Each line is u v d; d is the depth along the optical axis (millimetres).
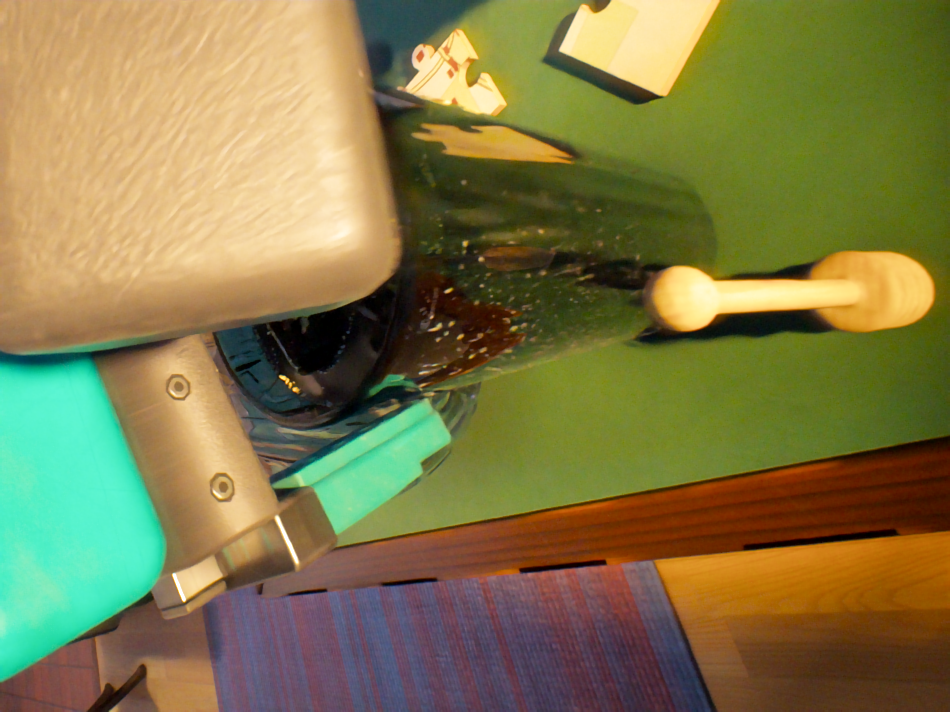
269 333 196
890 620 742
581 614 1031
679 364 236
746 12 222
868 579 759
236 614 1853
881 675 747
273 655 1702
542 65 285
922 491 183
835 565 783
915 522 184
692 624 907
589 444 262
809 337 206
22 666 92
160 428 115
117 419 114
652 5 243
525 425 286
